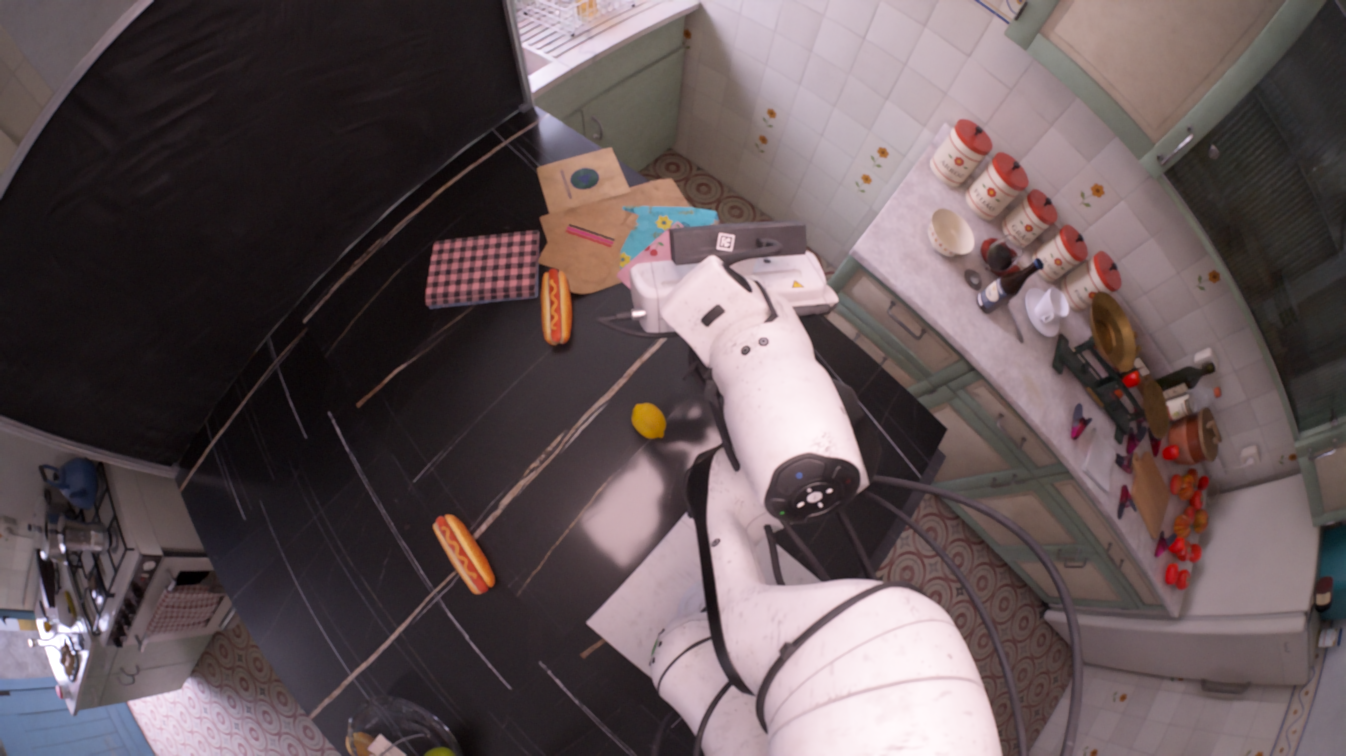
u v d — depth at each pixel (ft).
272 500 2.370
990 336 3.178
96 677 1.617
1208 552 2.450
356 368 2.708
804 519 0.989
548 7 4.304
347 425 2.584
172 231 1.568
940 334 3.361
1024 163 3.236
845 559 2.499
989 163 3.236
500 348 2.806
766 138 5.614
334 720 1.933
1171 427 2.965
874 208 5.205
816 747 0.436
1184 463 2.729
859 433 1.081
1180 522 2.555
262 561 2.224
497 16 2.567
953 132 3.278
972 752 0.340
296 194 2.293
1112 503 2.756
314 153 2.212
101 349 1.363
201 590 3.097
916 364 3.865
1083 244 3.010
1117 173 2.466
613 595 2.357
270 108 1.728
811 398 0.958
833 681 0.507
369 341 2.773
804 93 4.616
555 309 2.742
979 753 0.339
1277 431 1.725
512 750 2.026
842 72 4.043
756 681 0.660
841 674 0.509
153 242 1.475
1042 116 2.757
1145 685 3.042
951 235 3.401
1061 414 3.000
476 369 2.755
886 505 1.144
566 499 2.544
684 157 7.150
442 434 2.614
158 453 2.109
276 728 3.853
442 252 2.949
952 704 0.406
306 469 2.466
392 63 2.230
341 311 2.831
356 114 2.285
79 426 1.304
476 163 3.278
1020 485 3.732
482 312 2.877
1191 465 2.899
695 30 4.859
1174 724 2.060
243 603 2.098
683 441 2.686
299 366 2.683
